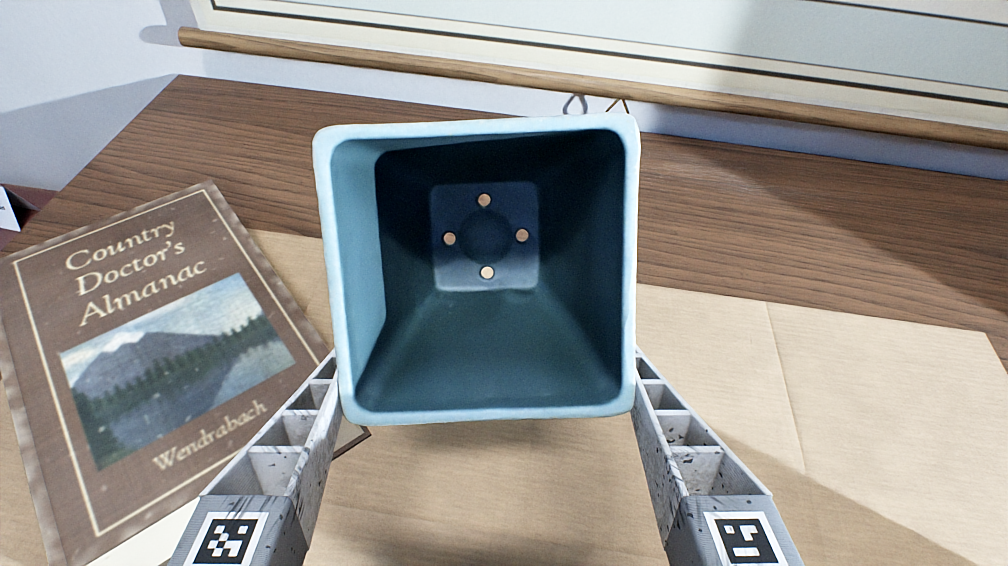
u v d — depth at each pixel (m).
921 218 0.469
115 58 0.559
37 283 0.306
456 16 0.451
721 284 0.405
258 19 0.477
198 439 0.252
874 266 0.427
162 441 0.251
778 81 0.454
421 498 0.288
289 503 0.119
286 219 0.425
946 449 0.322
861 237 0.448
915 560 0.280
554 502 0.291
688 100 0.471
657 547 0.278
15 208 0.685
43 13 0.530
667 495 0.129
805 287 0.408
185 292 0.308
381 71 0.529
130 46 0.546
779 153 0.520
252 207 0.432
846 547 0.283
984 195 0.496
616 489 0.297
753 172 0.498
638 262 0.415
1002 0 0.383
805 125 0.508
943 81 0.433
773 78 0.453
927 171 0.516
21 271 0.311
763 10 0.413
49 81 0.594
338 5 0.458
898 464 0.315
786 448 0.318
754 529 0.112
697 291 0.400
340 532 0.275
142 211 0.348
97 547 0.220
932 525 0.292
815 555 0.279
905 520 0.293
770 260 0.425
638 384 0.156
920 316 0.395
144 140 0.481
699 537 0.112
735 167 0.502
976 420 0.336
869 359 0.363
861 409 0.337
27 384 0.265
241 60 0.541
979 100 0.440
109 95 0.597
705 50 0.443
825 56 0.432
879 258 0.433
